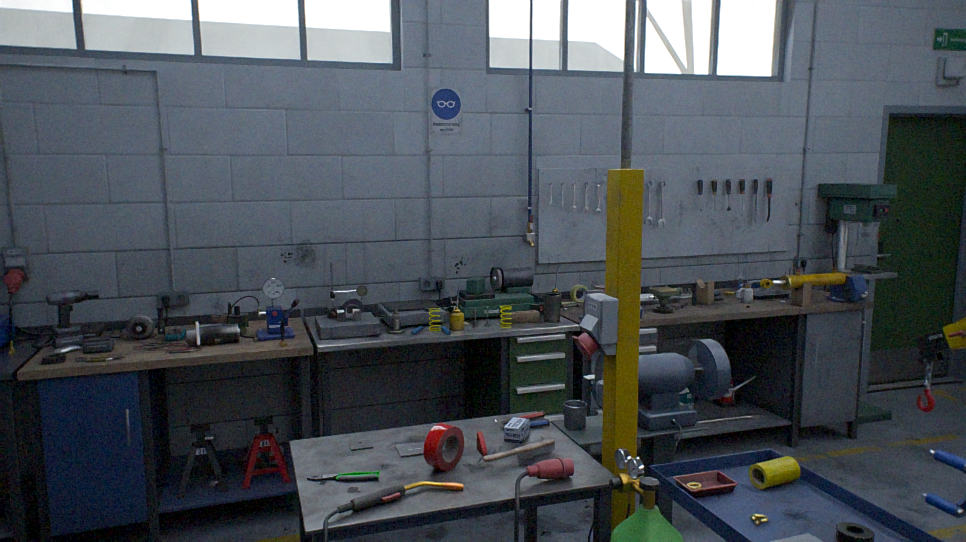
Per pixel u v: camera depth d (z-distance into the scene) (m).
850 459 4.390
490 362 4.172
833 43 5.078
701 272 5.013
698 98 4.812
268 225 4.079
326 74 4.062
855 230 5.369
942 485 4.052
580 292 4.724
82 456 3.276
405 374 4.453
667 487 2.110
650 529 1.711
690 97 4.793
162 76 3.812
